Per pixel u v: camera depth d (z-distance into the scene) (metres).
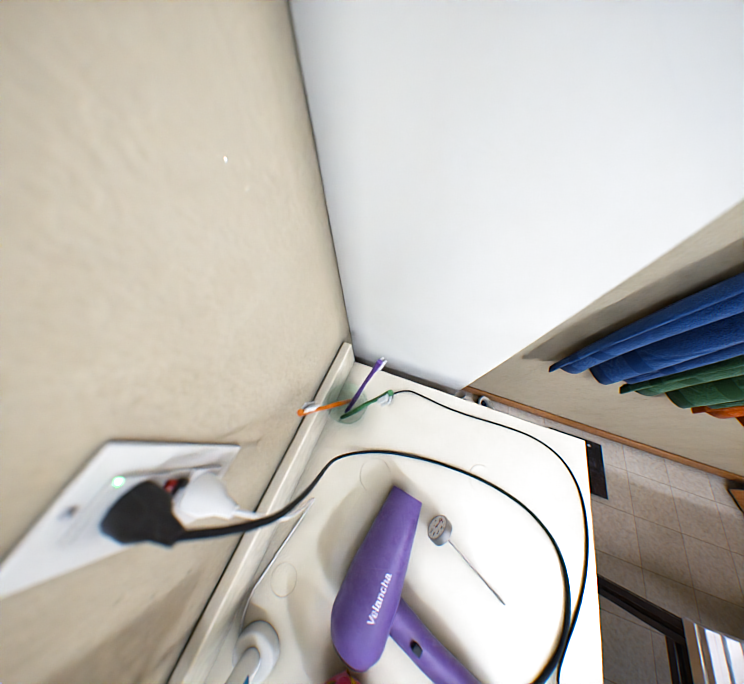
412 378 0.533
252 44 0.102
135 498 0.105
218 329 0.139
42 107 0.057
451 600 0.292
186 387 0.130
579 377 0.804
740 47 0.076
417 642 0.240
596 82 0.097
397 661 0.265
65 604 0.102
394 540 0.277
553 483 0.359
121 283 0.087
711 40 0.078
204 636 0.222
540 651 0.265
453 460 0.382
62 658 0.107
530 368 0.872
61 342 0.076
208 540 0.203
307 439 0.338
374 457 0.388
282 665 0.265
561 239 0.158
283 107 0.130
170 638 0.193
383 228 0.206
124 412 0.102
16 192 0.058
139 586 0.142
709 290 0.372
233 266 0.134
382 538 0.281
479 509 0.345
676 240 0.133
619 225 0.138
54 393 0.078
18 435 0.072
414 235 0.200
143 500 0.105
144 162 0.081
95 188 0.072
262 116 0.119
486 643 0.270
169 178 0.090
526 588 0.296
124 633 0.141
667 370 0.534
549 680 0.252
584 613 0.281
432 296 0.261
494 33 0.096
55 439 0.082
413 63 0.113
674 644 0.392
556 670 0.256
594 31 0.086
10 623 0.083
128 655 0.150
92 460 0.094
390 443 0.399
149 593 0.152
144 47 0.071
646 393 0.633
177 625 0.197
